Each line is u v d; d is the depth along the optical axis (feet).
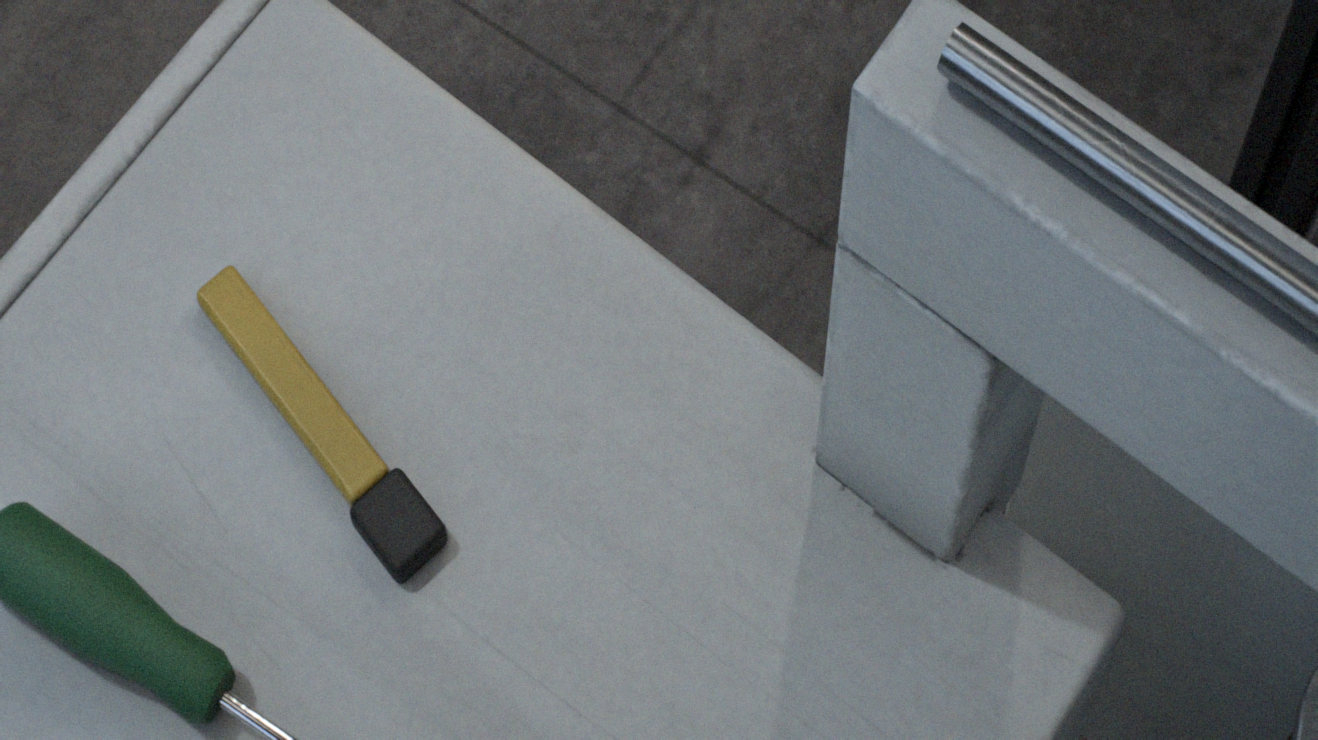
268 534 2.635
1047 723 2.524
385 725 2.538
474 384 2.708
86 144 5.888
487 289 2.759
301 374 2.679
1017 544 2.611
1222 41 5.943
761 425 2.678
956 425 2.347
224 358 2.729
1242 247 1.903
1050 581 2.591
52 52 6.006
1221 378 1.951
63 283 2.775
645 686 2.550
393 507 2.602
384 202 2.812
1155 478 2.926
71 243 2.797
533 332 2.734
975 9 6.000
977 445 2.361
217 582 2.612
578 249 2.779
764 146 5.843
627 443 2.672
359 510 2.601
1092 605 2.578
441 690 2.553
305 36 2.914
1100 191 1.987
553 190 2.814
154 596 2.606
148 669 2.503
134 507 2.652
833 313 2.363
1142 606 3.195
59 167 5.861
